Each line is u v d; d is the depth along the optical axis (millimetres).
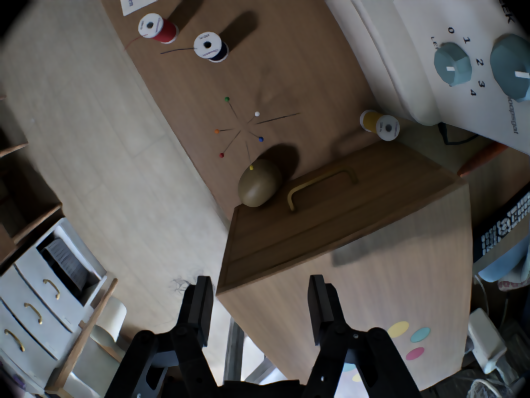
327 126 292
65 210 1152
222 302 197
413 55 175
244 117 288
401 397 85
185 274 1290
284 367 233
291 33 250
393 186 203
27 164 1043
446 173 179
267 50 258
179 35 248
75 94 924
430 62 161
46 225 1190
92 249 1243
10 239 725
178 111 284
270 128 293
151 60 258
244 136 297
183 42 252
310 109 284
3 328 562
